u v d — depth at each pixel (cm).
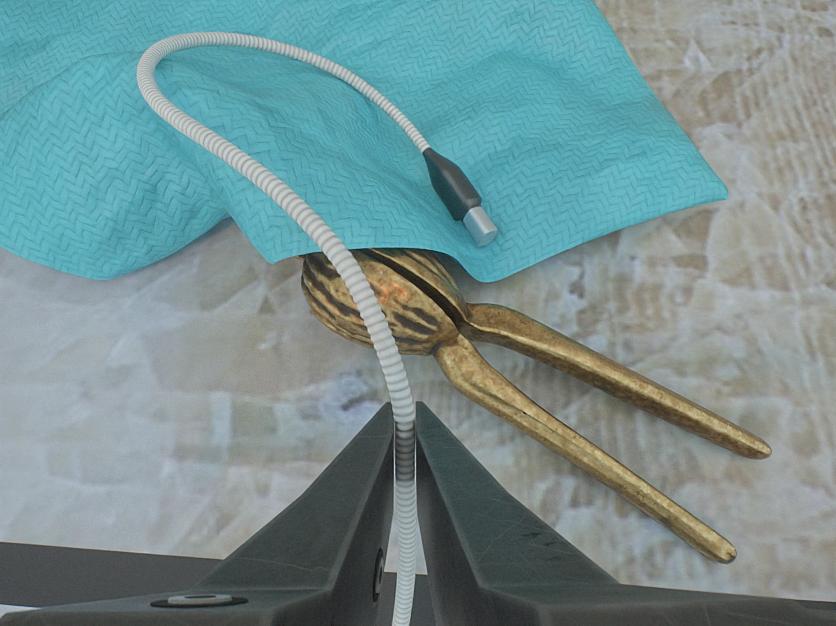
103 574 17.1
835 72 24.3
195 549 17.3
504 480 17.9
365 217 16.3
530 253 19.9
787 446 18.1
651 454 18.1
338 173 16.8
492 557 7.4
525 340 17.7
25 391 19.4
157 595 6.2
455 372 17.3
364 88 21.3
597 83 23.5
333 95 20.1
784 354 19.4
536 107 22.0
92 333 20.3
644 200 20.2
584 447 16.8
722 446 17.9
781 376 19.1
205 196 19.2
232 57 21.4
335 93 20.4
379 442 10.5
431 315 16.7
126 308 20.6
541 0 23.8
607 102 22.7
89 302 20.8
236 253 21.4
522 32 24.2
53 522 17.7
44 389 19.5
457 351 17.5
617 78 23.5
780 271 20.6
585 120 22.1
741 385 19.0
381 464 9.8
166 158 18.3
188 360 19.8
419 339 17.1
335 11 25.0
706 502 17.5
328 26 25.0
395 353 11.2
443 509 8.7
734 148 22.8
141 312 20.5
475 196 20.0
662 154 20.5
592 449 16.8
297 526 8.0
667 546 17.0
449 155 21.6
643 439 18.3
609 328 19.9
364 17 24.8
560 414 18.7
